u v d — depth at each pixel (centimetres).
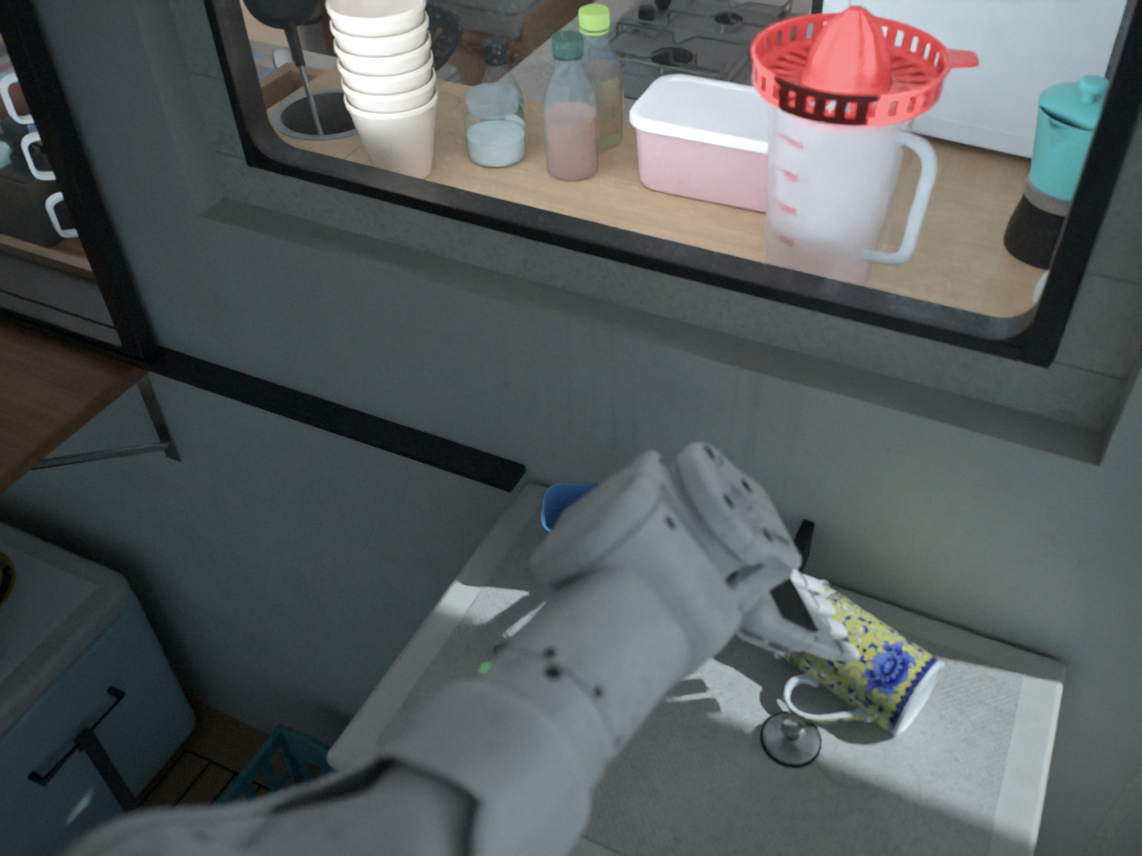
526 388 105.1
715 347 93.5
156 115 103.3
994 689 93.6
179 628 181.5
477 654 96.5
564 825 45.7
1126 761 101.5
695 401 96.2
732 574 69.0
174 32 100.8
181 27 100.5
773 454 96.2
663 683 52.4
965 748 89.3
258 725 194.1
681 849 83.0
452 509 124.2
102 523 168.1
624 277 96.2
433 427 115.7
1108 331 79.5
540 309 98.0
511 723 45.3
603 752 48.5
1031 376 84.7
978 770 87.8
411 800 42.9
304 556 146.7
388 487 127.0
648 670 51.5
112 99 104.6
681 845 83.2
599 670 49.3
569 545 53.5
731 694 93.2
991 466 86.6
